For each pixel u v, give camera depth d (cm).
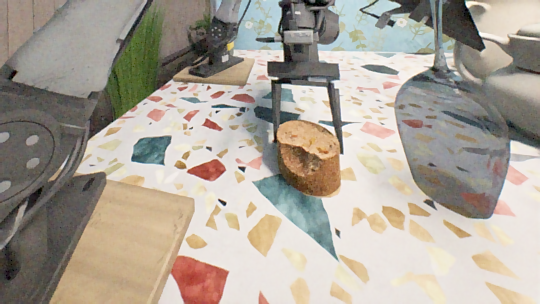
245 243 16.9
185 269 15.4
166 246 15.7
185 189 22.1
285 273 14.9
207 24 346.8
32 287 12.6
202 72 53.1
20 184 11.1
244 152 27.2
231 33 59.1
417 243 16.4
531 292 13.4
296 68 28.4
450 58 63.2
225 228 18.1
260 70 59.8
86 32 14.1
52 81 12.6
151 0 22.4
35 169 11.5
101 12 14.8
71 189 20.0
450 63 58.7
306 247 16.4
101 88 14.5
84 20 14.1
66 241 15.5
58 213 17.7
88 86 13.7
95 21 14.5
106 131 33.2
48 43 12.7
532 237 16.4
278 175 23.4
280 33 34.0
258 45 85.6
